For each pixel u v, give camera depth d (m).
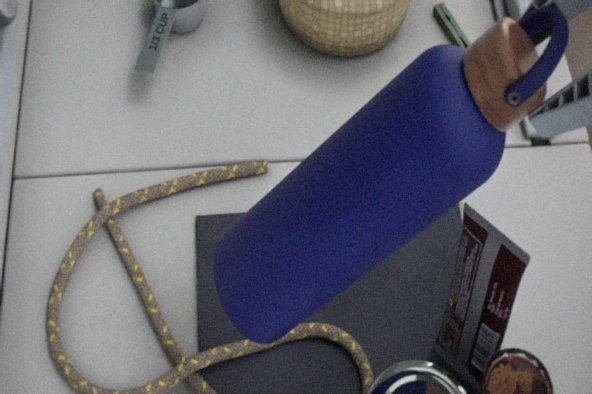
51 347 0.801
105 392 0.779
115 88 0.960
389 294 0.838
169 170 0.909
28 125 0.933
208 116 0.943
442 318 0.827
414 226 0.573
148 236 0.870
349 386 0.793
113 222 0.864
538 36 0.559
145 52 0.938
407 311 0.830
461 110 0.530
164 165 0.912
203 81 0.966
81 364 0.803
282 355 0.806
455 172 0.539
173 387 0.794
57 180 0.900
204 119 0.941
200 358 0.784
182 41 0.994
